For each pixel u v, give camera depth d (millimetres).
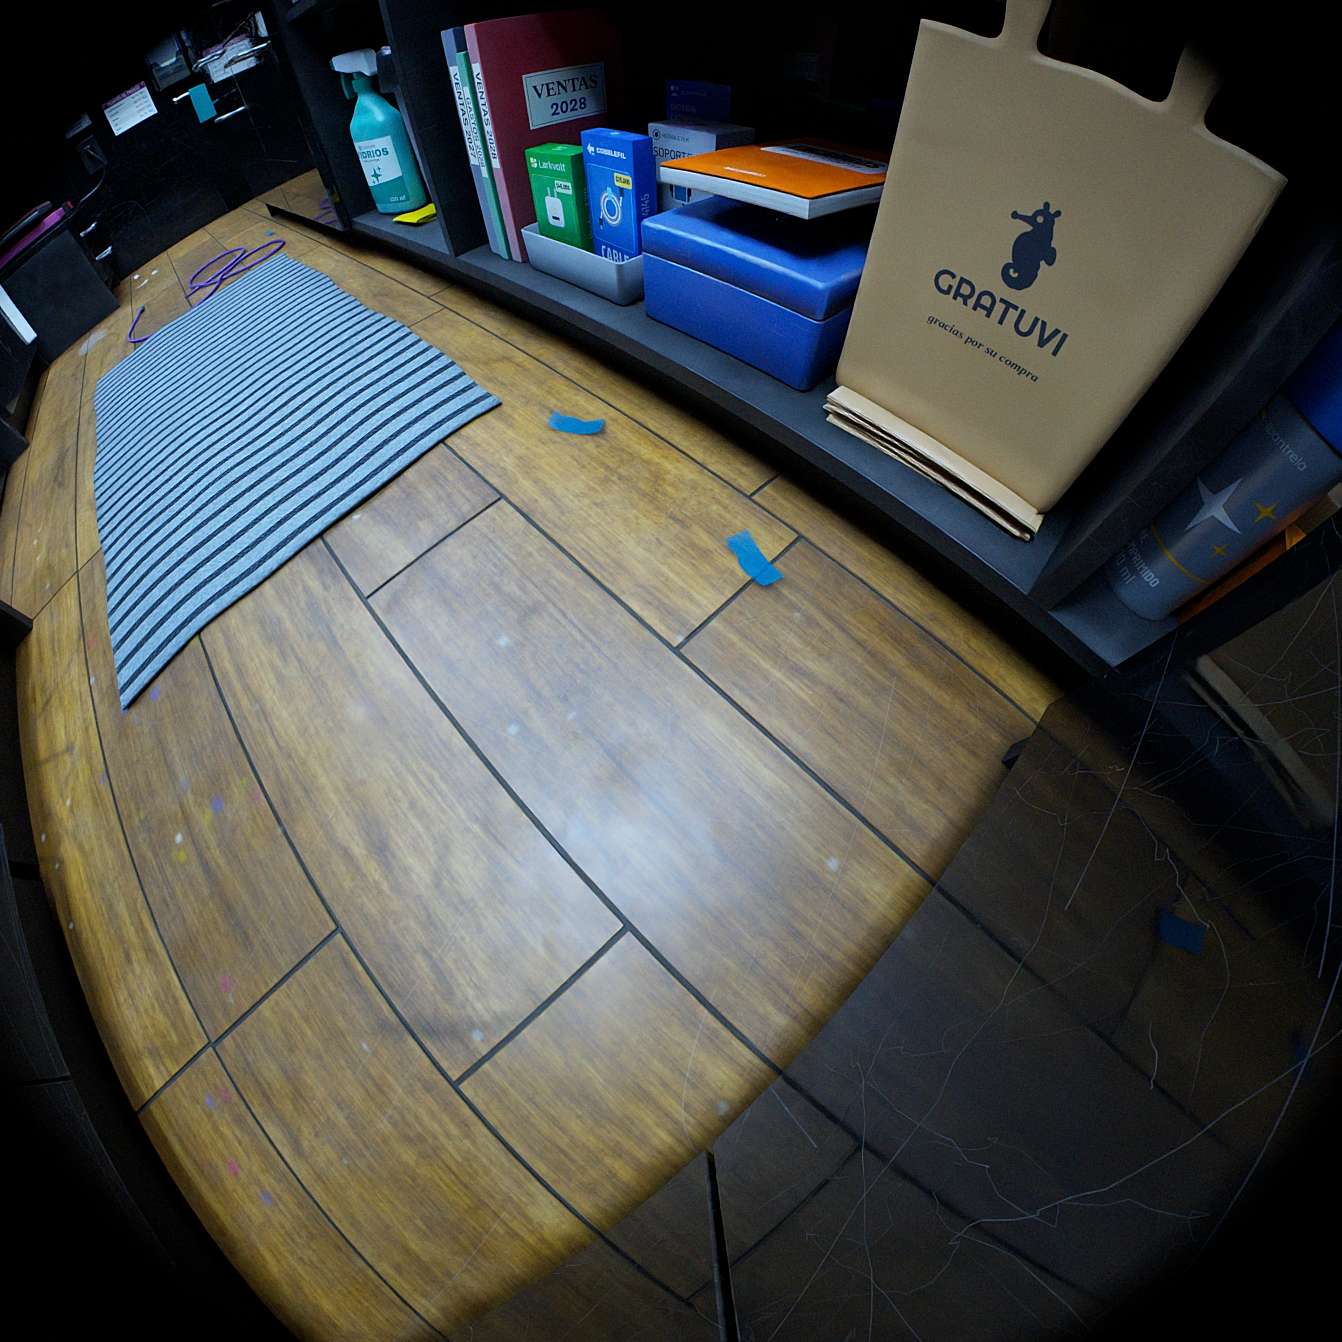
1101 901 111
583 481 429
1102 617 278
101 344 716
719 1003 262
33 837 277
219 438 479
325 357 535
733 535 402
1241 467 178
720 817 308
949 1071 110
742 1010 260
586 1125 230
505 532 405
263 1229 175
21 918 218
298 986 256
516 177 392
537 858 297
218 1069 224
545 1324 106
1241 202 100
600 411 470
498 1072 242
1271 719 89
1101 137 125
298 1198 192
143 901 269
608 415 467
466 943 275
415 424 462
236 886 281
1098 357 202
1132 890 103
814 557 393
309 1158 206
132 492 451
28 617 374
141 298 811
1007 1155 71
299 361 537
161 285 825
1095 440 232
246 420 488
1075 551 239
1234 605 134
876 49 287
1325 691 73
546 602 376
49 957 223
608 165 333
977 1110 89
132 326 713
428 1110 229
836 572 386
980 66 135
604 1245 145
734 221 331
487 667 353
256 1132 209
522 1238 196
